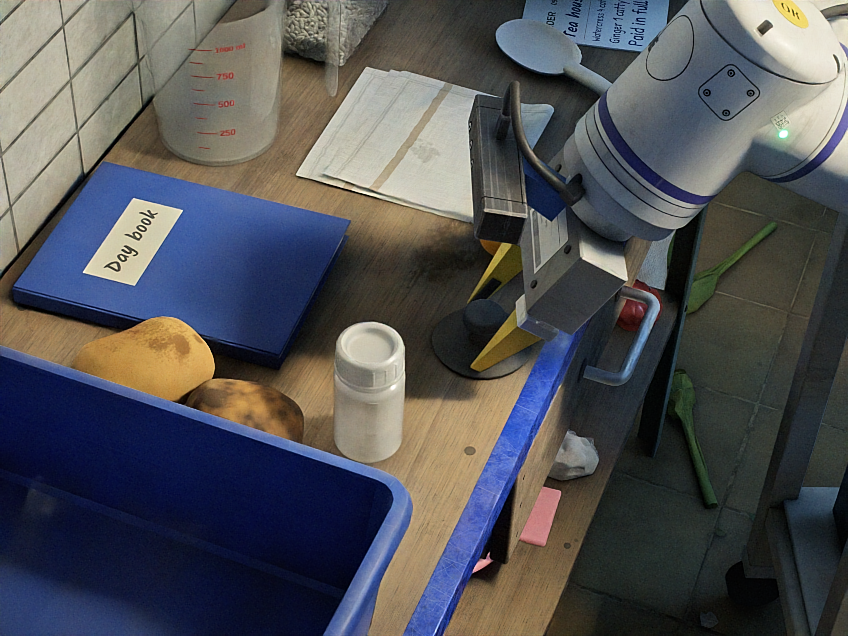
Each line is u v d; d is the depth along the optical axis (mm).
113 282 1253
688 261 2087
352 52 1493
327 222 1309
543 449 1262
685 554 2189
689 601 2137
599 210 1100
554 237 1145
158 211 1311
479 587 1797
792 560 1929
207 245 1286
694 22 1037
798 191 1116
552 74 1467
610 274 1112
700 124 1045
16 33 1208
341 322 1253
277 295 1250
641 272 2268
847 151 1076
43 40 1247
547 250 1146
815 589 1884
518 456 1166
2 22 1186
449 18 1535
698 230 2012
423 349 1236
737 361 2440
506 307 1270
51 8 1244
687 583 2156
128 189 1329
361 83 1457
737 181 2729
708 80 1031
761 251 2611
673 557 2185
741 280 2563
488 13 1543
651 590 2147
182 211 1312
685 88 1041
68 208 1333
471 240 1323
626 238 1142
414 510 1129
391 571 1093
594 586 2148
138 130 1405
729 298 2534
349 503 998
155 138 1399
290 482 1007
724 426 2350
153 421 1021
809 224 2660
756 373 2425
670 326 2088
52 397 1043
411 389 1207
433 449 1168
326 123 1421
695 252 2040
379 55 1491
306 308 1260
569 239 1126
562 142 1413
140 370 1143
